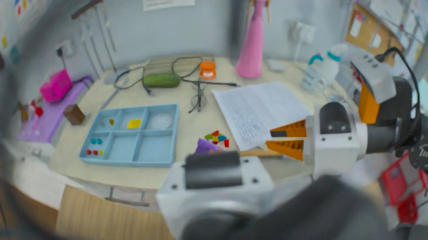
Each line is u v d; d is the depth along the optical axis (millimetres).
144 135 324
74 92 465
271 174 277
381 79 67
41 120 338
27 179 630
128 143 310
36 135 281
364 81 96
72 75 538
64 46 375
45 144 306
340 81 772
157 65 566
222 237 61
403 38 324
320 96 466
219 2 442
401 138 74
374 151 116
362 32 458
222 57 622
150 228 216
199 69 530
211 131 348
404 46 368
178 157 299
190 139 331
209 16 484
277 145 211
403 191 580
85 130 328
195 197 89
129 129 338
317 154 152
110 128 336
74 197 217
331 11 429
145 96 431
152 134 323
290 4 439
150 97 427
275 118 375
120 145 304
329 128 146
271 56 643
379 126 109
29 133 274
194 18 484
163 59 585
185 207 83
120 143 308
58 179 842
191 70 529
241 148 310
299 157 186
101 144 300
